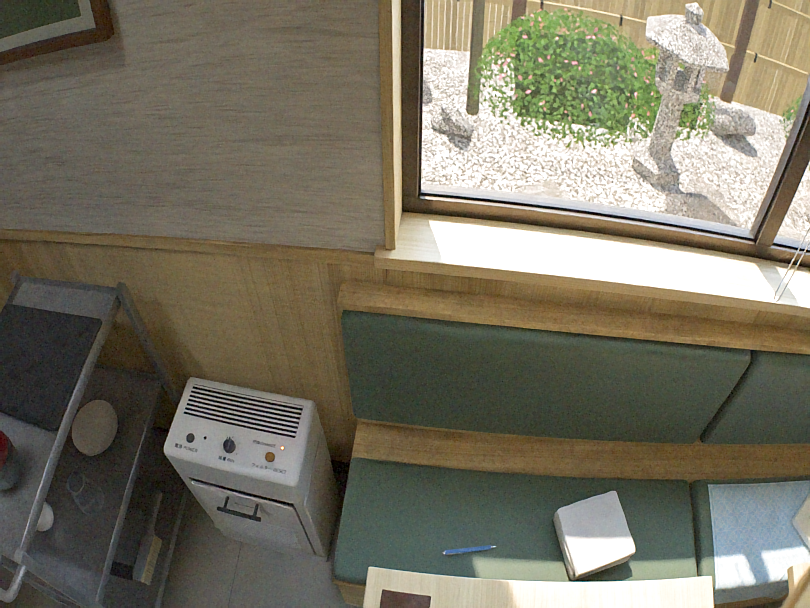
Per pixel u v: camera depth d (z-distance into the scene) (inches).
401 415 55.27
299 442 51.21
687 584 37.51
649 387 47.65
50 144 39.47
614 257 43.75
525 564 49.93
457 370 48.83
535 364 47.00
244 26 31.84
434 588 38.67
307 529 57.71
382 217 42.18
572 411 51.55
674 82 101.73
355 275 46.92
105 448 52.35
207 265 48.20
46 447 38.20
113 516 48.53
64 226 46.66
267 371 59.05
